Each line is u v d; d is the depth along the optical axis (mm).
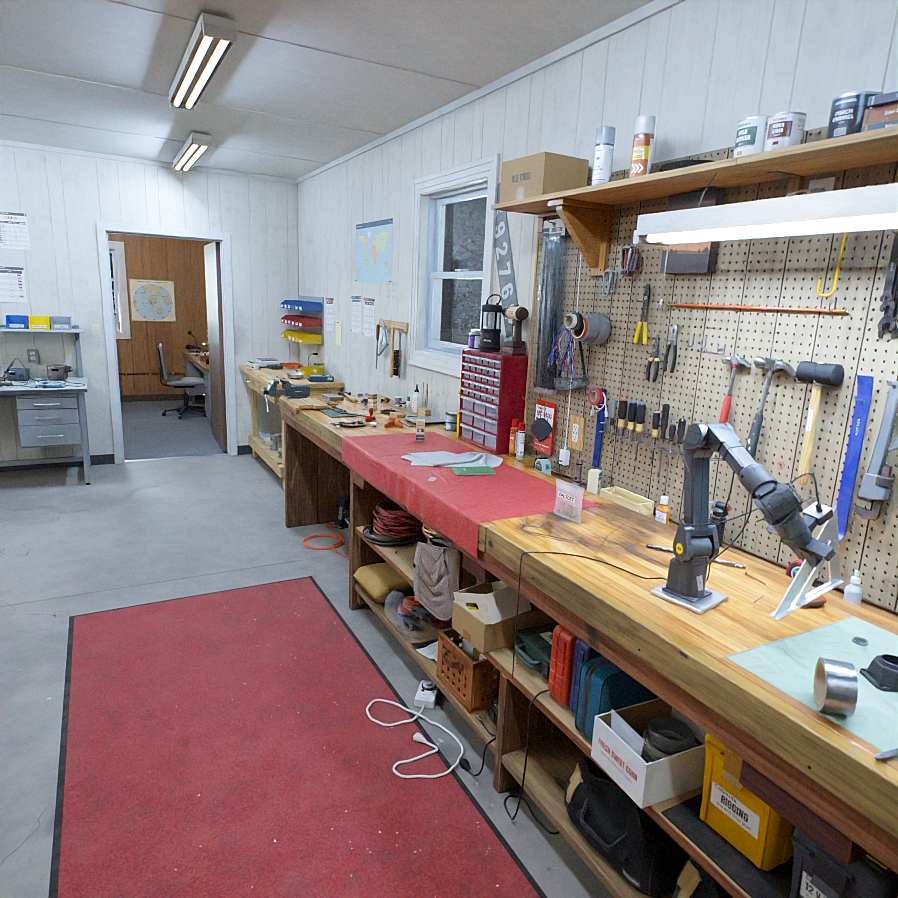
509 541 1976
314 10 2447
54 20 2685
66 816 2038
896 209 1300
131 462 6041
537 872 1917
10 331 5183
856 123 1547
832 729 1155
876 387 1678
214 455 6414
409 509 2568
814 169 1720
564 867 1938
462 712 2407
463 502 2320
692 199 2097
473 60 2875
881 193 1322
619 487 2508
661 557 1900
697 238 1761
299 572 3854
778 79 1886
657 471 2357
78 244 5478
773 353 1924
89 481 5319
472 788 2227
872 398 1689
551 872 1919
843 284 1734
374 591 3138
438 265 4021
